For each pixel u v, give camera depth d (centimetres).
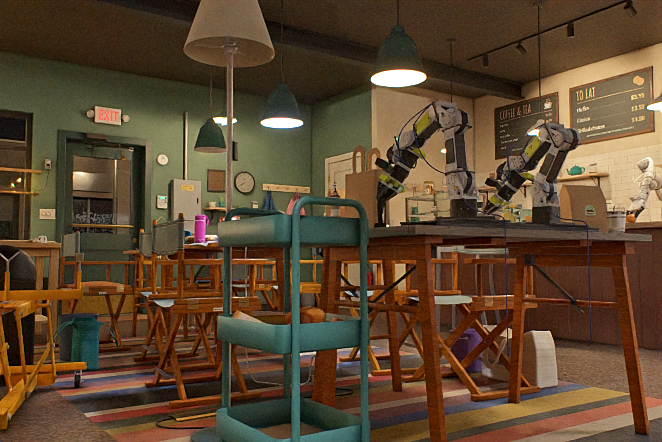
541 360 309.5
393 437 222.6
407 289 329.1
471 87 762.4
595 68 733.5
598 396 291.1
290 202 884.4
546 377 310.6
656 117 671.9
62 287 475.3
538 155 226.7
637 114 688.0
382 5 566.2
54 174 711.0
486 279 577.5
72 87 727.5
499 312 563.6
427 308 177.9
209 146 472.6
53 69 717.0
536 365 308.0
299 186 897.5
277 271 390.2
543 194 219.2
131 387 314.6
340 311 786.3
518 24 614.3
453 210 192.4
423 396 289.8
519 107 821.0
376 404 273.7
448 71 746.5
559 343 477.7
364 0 555.3
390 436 223.9
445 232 176.9
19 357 329.6
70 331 401.4
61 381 332.8
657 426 239.5
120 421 247.7
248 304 286.9
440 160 847.2
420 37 646.8
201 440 212.8
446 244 208.1
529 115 807.3
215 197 821.7
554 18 600.5
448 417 251.0
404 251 187.0
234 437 174.0
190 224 510.3
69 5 567.4
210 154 821.0
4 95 687.1
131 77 767.3
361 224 170.3
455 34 639.2
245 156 850.4
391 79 310.1
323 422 191.8
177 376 282.0
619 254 237.8
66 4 565.3
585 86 741.8
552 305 517.7
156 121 782.0
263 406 196.0
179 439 221.7
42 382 305.7
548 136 218.9
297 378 155.3
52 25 615.0
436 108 201.4
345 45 659.7
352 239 170.3
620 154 703.8
